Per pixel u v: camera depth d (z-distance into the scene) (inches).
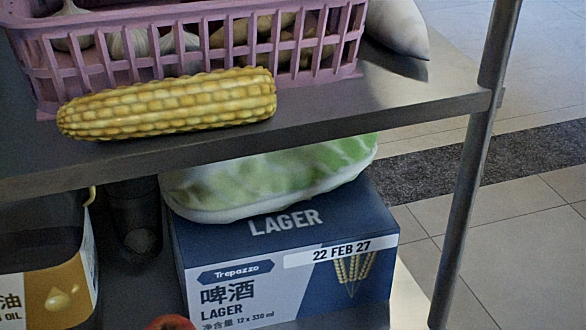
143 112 21.60
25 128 23.19
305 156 30.94
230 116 22.38
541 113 61.22
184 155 22.64
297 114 24.01
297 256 31.83
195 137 22.80
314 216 33.32
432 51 28.04
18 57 22.81
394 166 54.55
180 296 35.81
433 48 28.27
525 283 44.20
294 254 31.69
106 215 41.09
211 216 30.44
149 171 22.55
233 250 31.34
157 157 22.33
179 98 21.81
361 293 34.76
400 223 48.93
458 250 30.60
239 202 30.30
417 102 24.74
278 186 30.67
